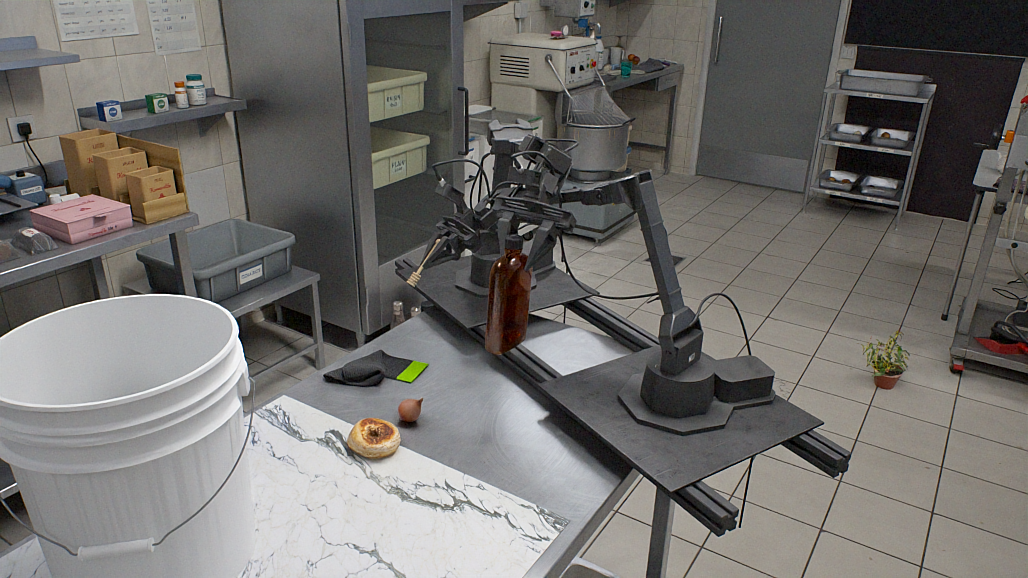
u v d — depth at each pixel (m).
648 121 6.461
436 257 1.577
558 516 1.219
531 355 1.616
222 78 3.296
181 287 2.621
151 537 0.956
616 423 1.380
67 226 2.237
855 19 5.346
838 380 3.382
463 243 1.560
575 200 1.442
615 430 1.360
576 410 1.416
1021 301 3.717
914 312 4.038
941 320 3.956
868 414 3.137
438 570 1.109
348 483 1.283
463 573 1.104
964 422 3.096
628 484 1.336
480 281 1.900
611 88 5.063
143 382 1.160
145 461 0.898
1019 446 2.952
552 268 2.029
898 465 2.828
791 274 4.483
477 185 4.172
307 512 1.216
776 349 3.636
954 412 3.163
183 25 3.082
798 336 3.763
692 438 1.342
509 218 1.348
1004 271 4.587
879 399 3.244
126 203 2.488
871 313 4.017
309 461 1.336
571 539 1.173
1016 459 2.875
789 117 5.832
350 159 3.069
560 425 1.452
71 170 2.569
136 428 0.888
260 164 3.377
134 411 0.879
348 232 3.217
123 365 1.139
